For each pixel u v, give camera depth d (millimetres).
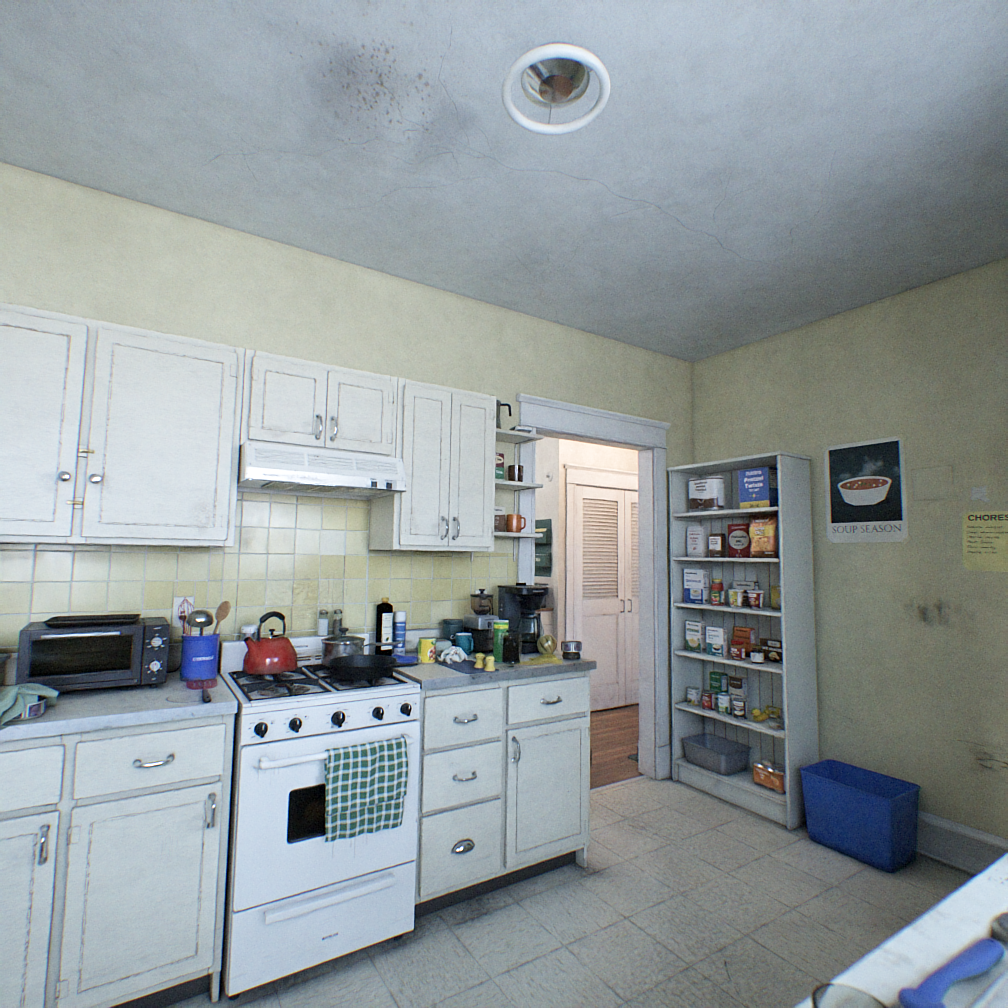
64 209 2142
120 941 1610
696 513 3552
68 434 1844
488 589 3023
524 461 3183
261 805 1785
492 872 2259
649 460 3787
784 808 2997
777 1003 1785
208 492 2052
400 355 2843
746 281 2851
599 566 5303
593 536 5291
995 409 2589
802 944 2062
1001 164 1983
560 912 2229
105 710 1663
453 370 3000
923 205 2220
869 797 2607
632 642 5440
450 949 2010
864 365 3075
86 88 1717
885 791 2811
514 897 2323
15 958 1488
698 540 3621
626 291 2979
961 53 1553
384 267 2768
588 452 5290
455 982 1854
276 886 1792
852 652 3038
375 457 2322
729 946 2047
